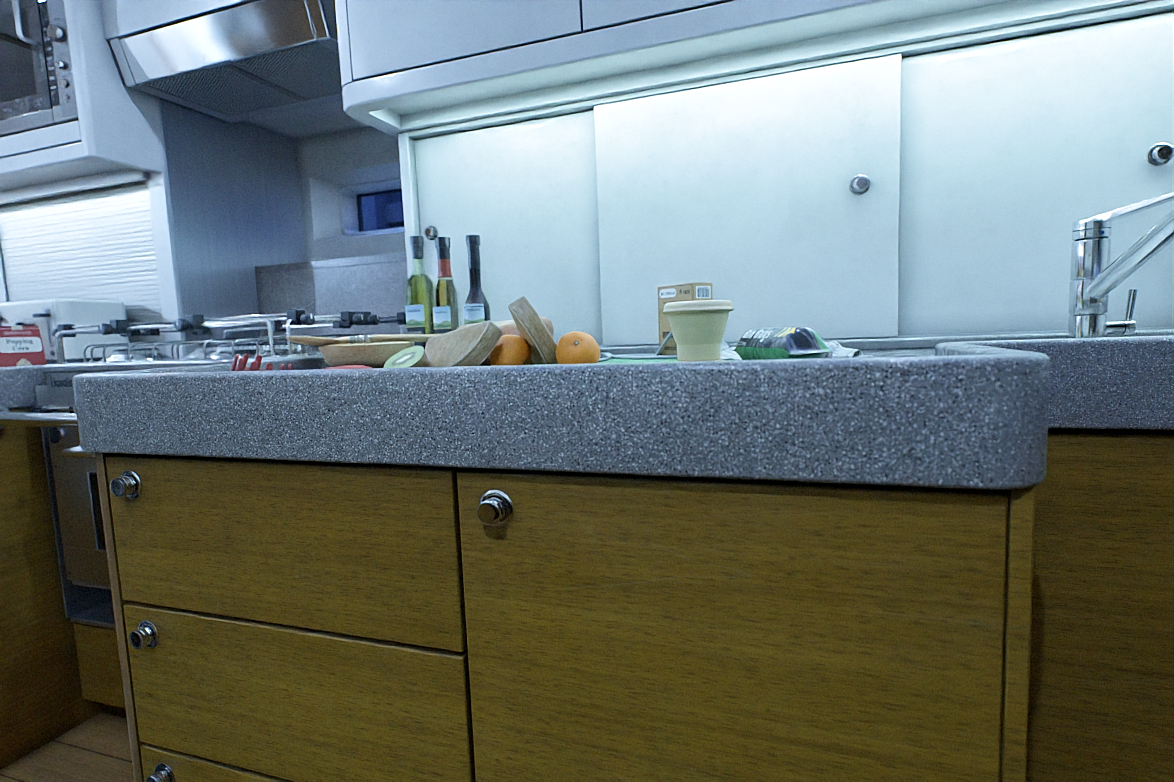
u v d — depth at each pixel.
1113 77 1.054
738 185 1.253
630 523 0.562
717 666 0.550
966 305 1.162
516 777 0.635
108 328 1.357
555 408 0.558
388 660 0.674
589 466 0.553
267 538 0.714
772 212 1.237
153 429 0.735
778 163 1.223
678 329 0.914
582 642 0.592
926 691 0.494
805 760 0.533
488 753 0.643
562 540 0.587
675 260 1.312
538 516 0.593
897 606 0.494
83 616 1.558
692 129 1.271
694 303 0.884
